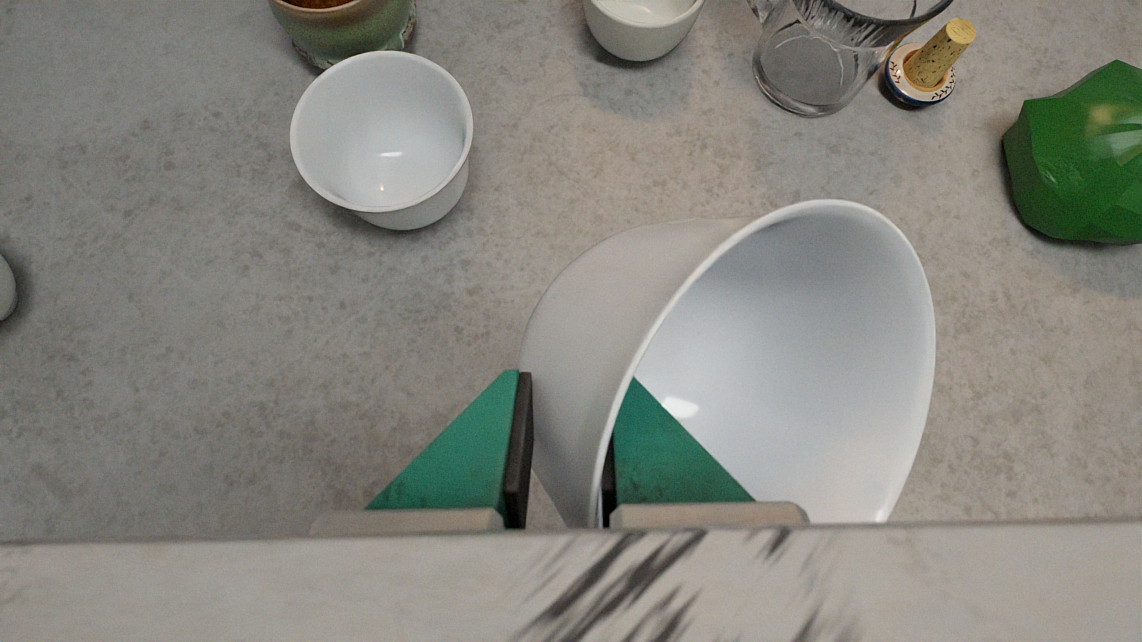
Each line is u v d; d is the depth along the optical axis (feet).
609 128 1.210
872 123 1.232
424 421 1.046
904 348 0.364
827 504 0.388
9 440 1.016
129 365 1.056
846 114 1.235
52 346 1.060
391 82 1.033
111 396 1.041
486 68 1.237
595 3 1.085
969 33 1.093
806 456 0.409
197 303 1.089
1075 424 1.081
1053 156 1.082
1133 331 1.131
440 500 0.244
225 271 1.106
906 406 0.373
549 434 0.297
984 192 1.198
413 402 1.054
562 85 1.232
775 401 0.436
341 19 1.025
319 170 0.979
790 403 0.427
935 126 1.235
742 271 0.417
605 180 1.179
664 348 0.465
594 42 1.262
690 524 0.220
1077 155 1.059
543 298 0.353
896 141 1.222
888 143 1.221
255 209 1.140
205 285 1.098
